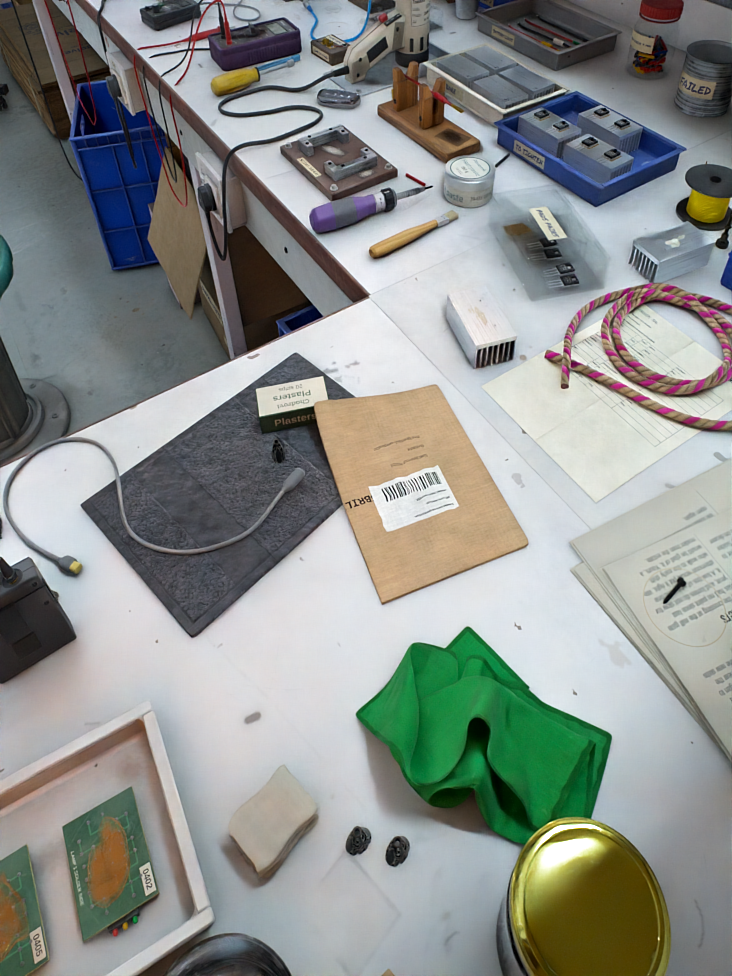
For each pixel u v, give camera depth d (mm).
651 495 644
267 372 757
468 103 1158
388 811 477
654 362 758
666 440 686
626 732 508
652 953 345
